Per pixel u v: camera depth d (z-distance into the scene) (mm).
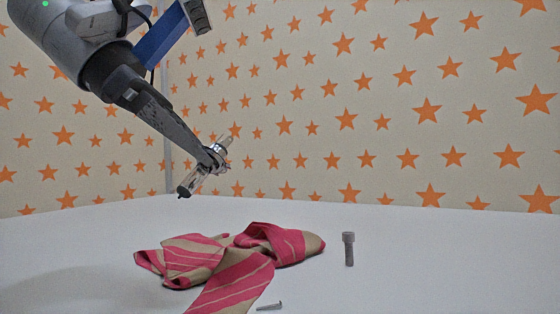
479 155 809
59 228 814
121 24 327
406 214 798
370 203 968
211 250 539
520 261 453
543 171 741
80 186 1186
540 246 513
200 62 1353
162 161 1468
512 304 334
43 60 1103
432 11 857
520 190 766
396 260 479
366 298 362
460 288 377
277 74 1139
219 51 1290
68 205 1152
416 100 886
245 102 1224
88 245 639
